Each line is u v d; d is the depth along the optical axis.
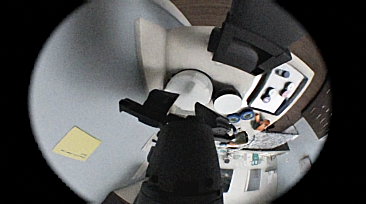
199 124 0.059
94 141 0.074
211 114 0.101
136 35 0.088
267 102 0.144
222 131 0.084
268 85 0.126
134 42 0.102
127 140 0.169
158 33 0.119
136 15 0.055
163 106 0.082
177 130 0.052
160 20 0.109
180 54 0.179
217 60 0.069
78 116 0.052
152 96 0.076
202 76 0.177
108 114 0.110
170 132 0.053
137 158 0.222
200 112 0.128
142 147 0.251
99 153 0.078
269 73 0.102
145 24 0.076
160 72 0.204
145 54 0.126
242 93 0.185
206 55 0.158
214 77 0.192
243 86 0.171
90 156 0.054
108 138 0.109
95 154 0.067
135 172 0.204
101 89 0.087
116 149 0.127
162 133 0.057
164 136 0.051
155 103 0.080
